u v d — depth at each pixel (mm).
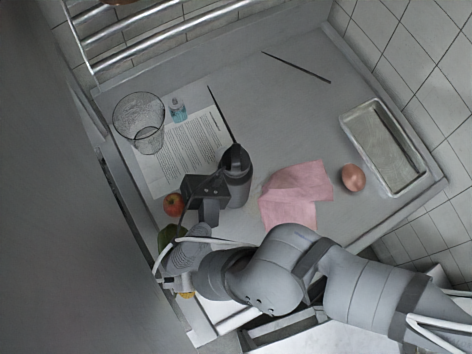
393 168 1011
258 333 1476
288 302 376
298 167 1002
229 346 1580
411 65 932
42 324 117
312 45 1140
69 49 740
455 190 995
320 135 1039
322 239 389
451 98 848
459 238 1063
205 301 888
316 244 388
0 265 109
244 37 1017
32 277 132
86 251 237
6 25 257
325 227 956
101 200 397
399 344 1131
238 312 868
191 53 958
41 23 518
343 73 1110
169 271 512
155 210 956
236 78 1089
